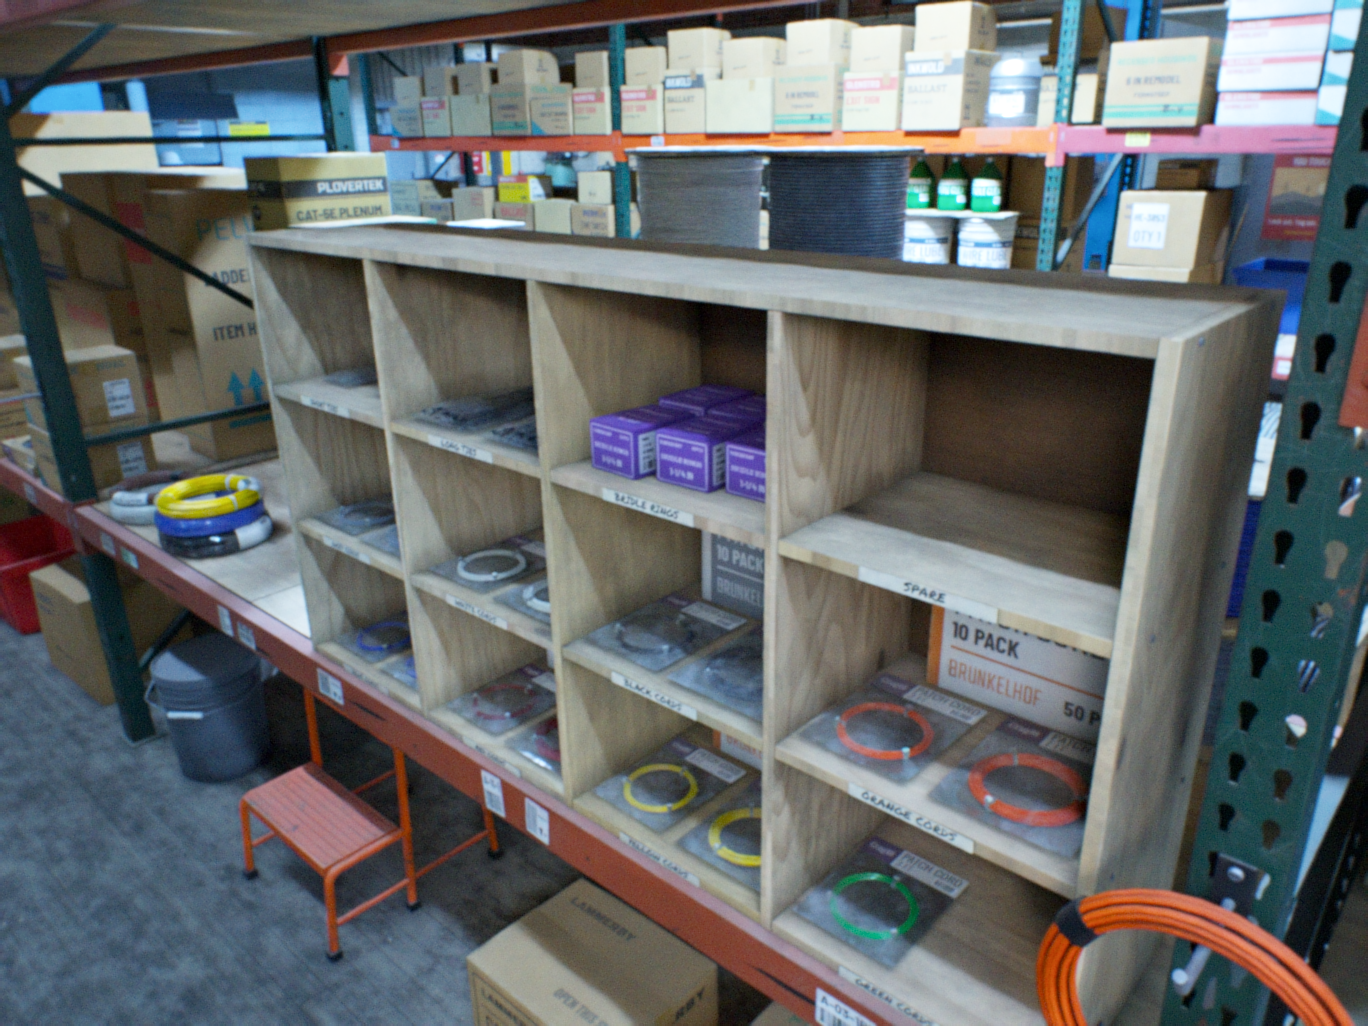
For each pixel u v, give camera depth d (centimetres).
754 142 617.0
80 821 289.6
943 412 132.8
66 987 232.9
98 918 253.4
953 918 135.2
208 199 314.6
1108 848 100.0
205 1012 225.6
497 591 168.6
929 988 124.3
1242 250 673.3
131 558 271.0
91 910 256.1
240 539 261.6
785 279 115.7
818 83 574.0
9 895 261.6
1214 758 86.3
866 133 565.0
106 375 305.1
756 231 226.0
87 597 337.3
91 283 385.1
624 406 148.8
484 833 267.2
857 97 561.3
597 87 689.8
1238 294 100.7
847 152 183.2
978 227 540.5
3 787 305.4
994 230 538.8
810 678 128.1
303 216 301.1
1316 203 638.2
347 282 197.4
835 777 119.6
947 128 529.4
